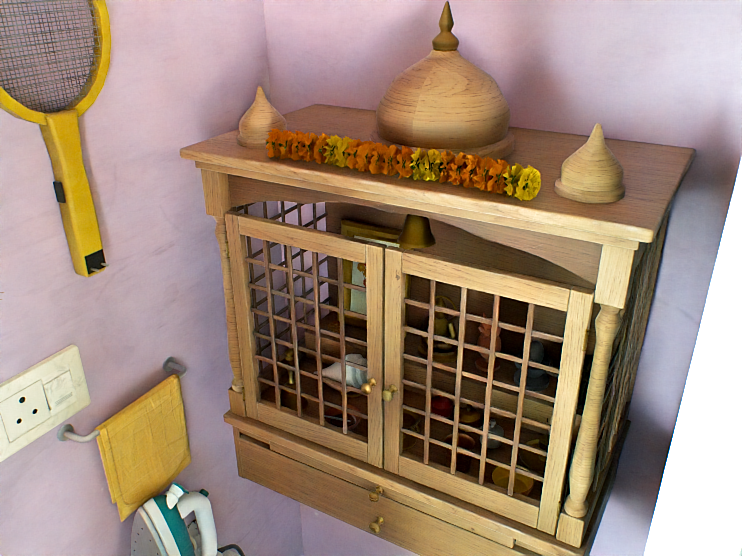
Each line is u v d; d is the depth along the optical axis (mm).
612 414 959
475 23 1047
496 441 1093
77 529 1106
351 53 1174
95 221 963
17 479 982
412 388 1244
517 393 1141
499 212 759
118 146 1011
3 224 878
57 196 920
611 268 742
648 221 704
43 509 1036
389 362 963
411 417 1121
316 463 1119
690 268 1030
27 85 841
